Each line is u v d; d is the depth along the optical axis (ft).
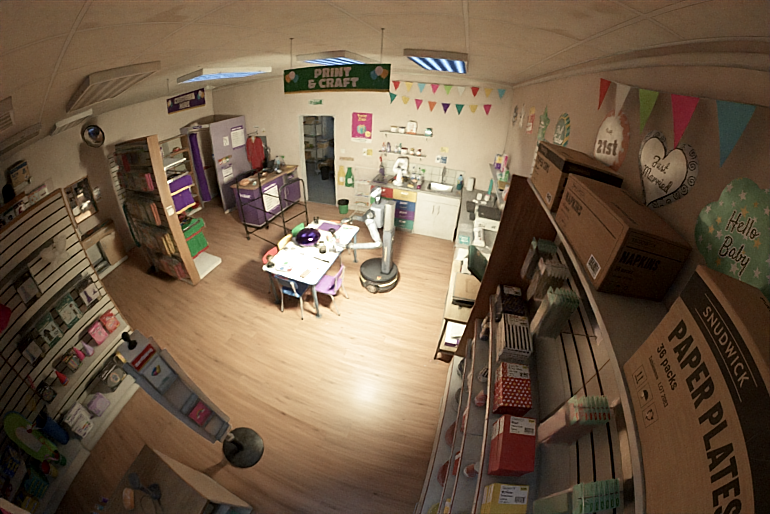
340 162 17.132
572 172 2.827
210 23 2.612
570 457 2.146
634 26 1.346
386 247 10.772
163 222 9.152
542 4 1.895
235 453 5.168
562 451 2.380
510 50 4.707
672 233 1.477
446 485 3.799
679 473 0.339
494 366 4.443
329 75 5.199
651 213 1.840
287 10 2.868
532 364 4.420
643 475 0.547
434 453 5.359
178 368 3.341
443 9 2.893
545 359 4.076
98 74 2.324
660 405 0.699
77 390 3.901
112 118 9.153
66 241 3.831
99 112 7.327
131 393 5.529
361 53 7.793
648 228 1.481
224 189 17.197
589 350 2.774
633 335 1.373
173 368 3.229
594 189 2.161
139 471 2.238
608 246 1.721
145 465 2.414
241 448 5.293
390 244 10.700
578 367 2.908
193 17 2.137
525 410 3.364
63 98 2.303
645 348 0.997
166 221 9.002
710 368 0.463
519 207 4.911
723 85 0.650
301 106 15.661
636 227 1.459
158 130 13.093
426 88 13.165
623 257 1.586
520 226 5.106
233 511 3.542
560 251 4.584
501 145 13.620
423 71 12.674
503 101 12.287
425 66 8.944
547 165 3.487
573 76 4.283
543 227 4.946
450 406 6.298
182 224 11.129
